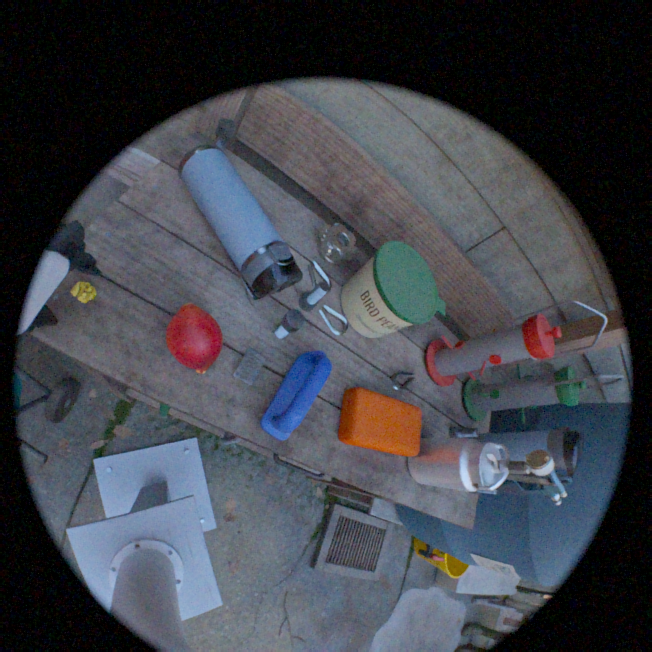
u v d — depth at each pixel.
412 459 0.534
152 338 0.349
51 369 0.869
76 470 0.868
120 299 0.334
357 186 0.487
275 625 1.127
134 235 0.352
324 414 0.467
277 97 0.370
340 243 0.513
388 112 0.402
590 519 0.489
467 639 1.784
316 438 0.452
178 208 0.390
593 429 0.574
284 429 0.354
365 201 0.509
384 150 0.464
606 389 0.789
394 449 0.475
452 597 1.744
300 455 0.432
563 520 0.540
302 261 0.496
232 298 0.416
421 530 0.950
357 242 0.685
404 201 0.483
